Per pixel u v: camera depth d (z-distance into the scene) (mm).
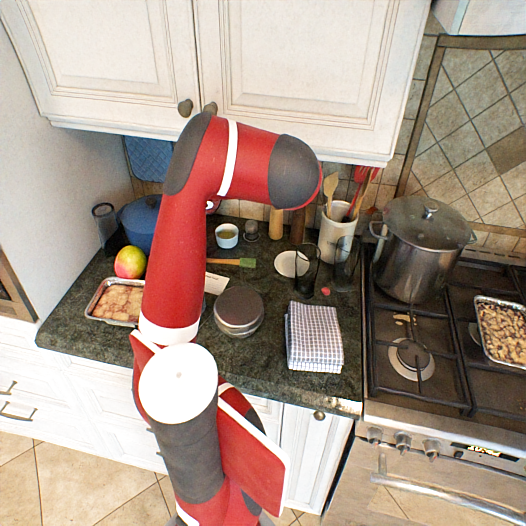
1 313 1027
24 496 1565
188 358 383
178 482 447
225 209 1412
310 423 1026
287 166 535
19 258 931
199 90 814
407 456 950
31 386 1288
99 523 1495
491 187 1142
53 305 1082
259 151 526
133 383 650
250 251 1285
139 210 1233
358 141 805
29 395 1349
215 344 1007
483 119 1031
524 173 1096
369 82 735
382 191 1230
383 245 1052
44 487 1585
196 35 740
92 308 1048
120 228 1361
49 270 1046
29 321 1020
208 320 1065
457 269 1252
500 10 495
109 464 1654
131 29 761
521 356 915
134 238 1207
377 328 1068
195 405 350
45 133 962
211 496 487
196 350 391
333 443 1065
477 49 939
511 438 835
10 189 876
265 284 1172
